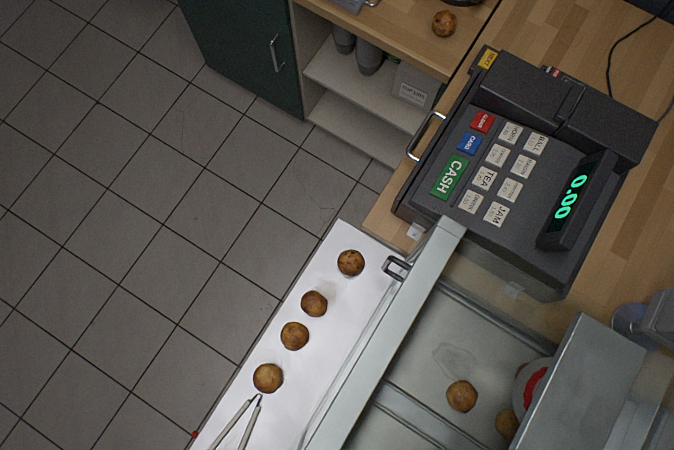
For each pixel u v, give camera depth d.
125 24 2.260
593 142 0.884
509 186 0.906
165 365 1.877
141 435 1.815
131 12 2.276
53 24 2.262
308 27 1.513
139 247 1.994
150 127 2.128
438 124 1.126
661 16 1.219
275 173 2.072
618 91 1.146
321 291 1.070
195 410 1.836
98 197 2.049
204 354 1.887
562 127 0.896
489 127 0.958
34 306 1.936
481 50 1.143
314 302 1.015
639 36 1.183
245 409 0.992
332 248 1.095
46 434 1.818
